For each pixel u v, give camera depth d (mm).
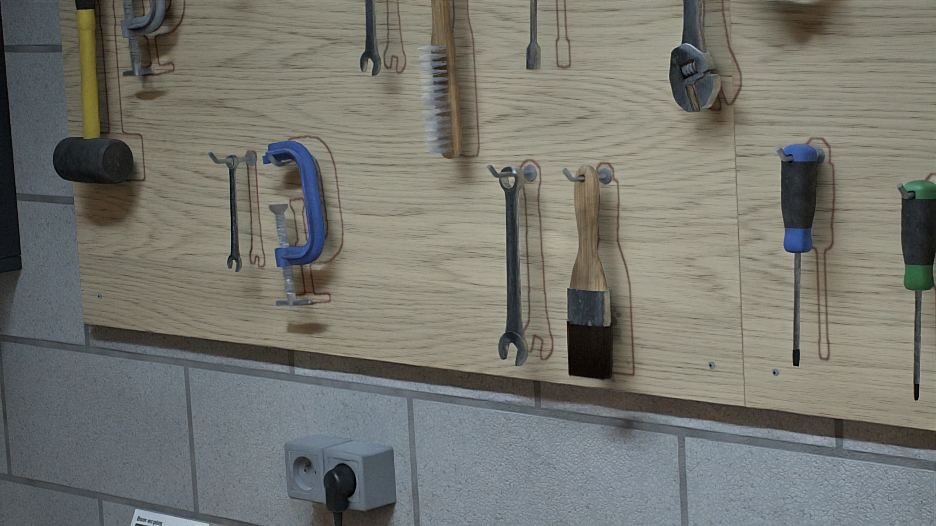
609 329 2532
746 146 2415
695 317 2491
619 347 2567
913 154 2282
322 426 2937
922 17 2254
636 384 2558
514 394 2710
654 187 2503
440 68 2634
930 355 2302
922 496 2355
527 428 2703
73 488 3302
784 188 2331
